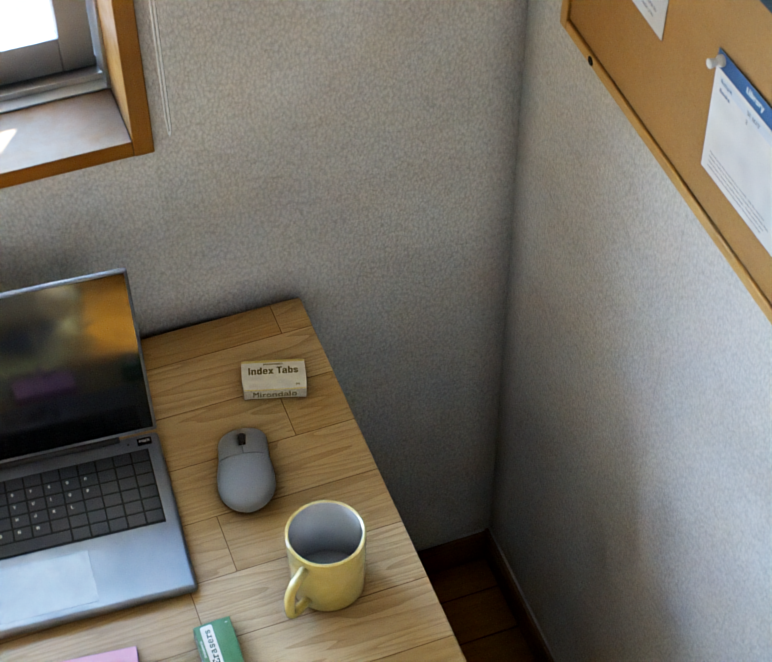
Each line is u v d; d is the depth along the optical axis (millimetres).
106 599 1742
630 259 1764
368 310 2122
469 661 2507
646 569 1969
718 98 1445
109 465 1854
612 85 1651
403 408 2293
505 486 2443
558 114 1849
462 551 2591
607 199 1780
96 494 1829
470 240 2095
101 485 1836
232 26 1728
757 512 1629
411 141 1936
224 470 1827
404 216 2021
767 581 1650
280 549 1799
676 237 1638
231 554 1795
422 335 2195
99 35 1780
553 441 2174
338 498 1842
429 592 1762
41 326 1776
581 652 2304
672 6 1487
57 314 1774
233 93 1792
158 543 1788
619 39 1614
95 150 1769
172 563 1771
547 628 2432
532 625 2472
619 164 1724
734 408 1615
